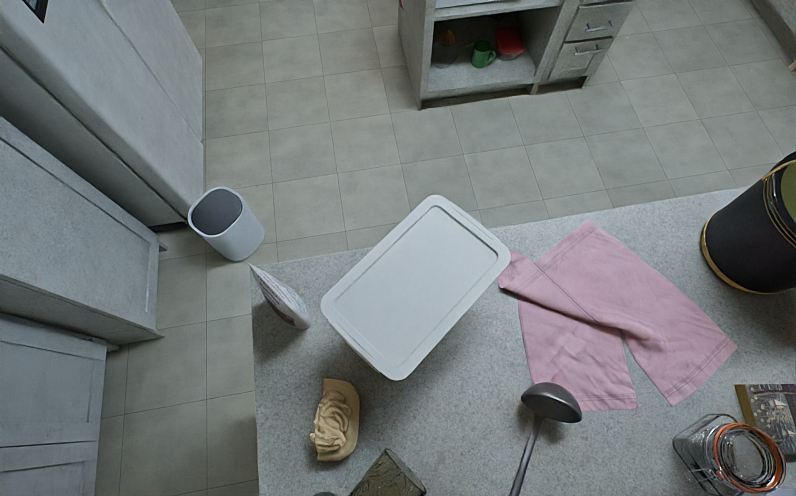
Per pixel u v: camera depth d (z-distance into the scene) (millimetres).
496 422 688
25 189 1069
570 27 1715
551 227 821
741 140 2011
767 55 2217
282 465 663
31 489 1122
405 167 1948
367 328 574
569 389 705
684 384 709
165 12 1700
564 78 2013
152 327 1534
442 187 1908
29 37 927
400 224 628
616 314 744
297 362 723
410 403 698
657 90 2125
